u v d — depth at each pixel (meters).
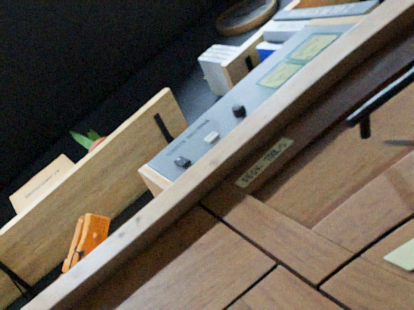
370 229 0.326
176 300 0.422
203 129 0.625
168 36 2.117
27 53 1.968
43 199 1.349
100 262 0.512
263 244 0.391
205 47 1.852
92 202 1.412
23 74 2.019
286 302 0.336
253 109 0.572
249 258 0.392
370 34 0.443
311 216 0.379
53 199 1.360
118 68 2.140
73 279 0.525
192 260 0.443
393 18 0.438
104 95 2.202
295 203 0.402
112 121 1.987
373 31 0.444
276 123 0.468
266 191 0.439
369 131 0.377
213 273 0.412
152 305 0.440
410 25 0.444
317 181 0.399
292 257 0.359
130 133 1.311
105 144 1.308
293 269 0.351
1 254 1.417
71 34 1.976
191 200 0.492
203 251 0.440
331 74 0.454
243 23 1.679
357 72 0.447
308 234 0.362
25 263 1.468
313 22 0.607
